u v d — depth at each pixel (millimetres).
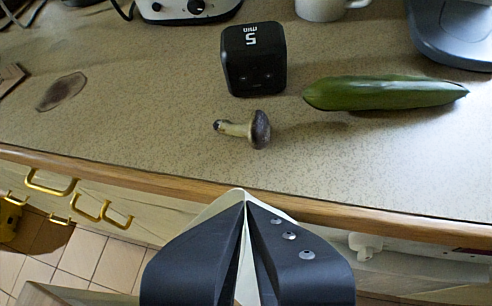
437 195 219
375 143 253
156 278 67
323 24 354
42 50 427
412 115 263
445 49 275
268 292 100
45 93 363
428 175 229
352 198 229
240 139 277
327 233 328
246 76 275
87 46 407
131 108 321
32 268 1148
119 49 388
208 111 302
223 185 253
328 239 352
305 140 265
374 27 339
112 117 318
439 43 281
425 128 254
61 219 1262
